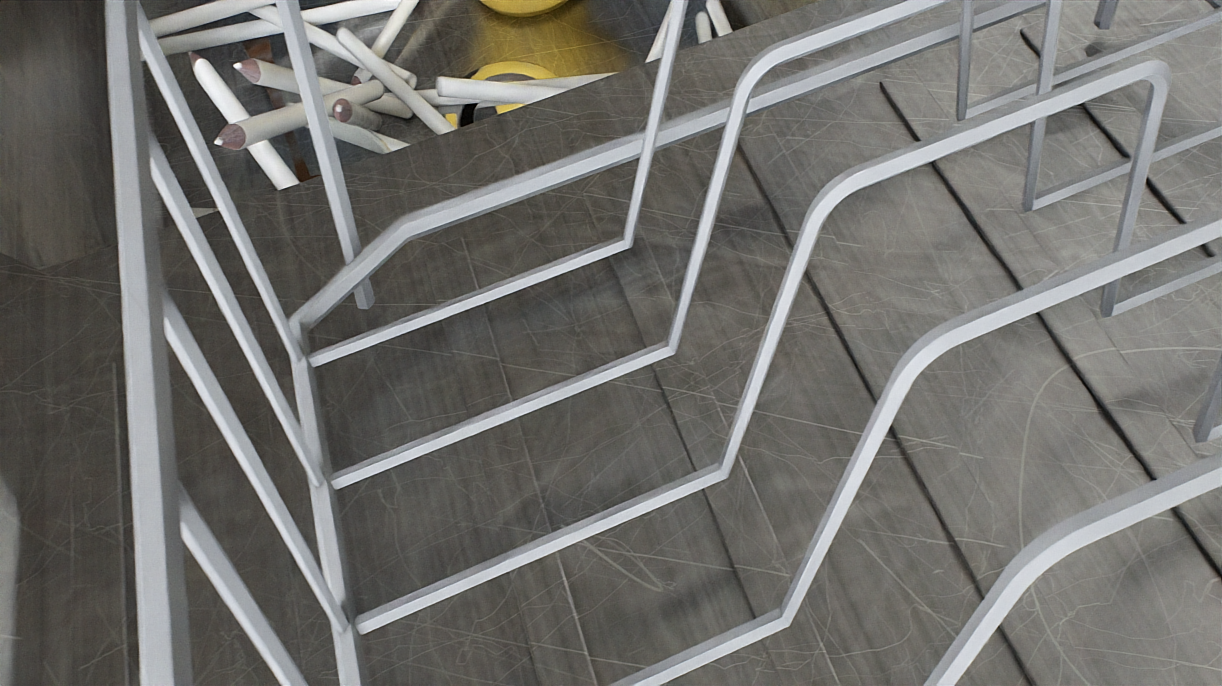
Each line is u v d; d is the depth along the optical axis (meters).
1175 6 0.354
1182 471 0.157
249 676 0.250
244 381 0.297
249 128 0.404
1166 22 0.350
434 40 0.646
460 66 0.631
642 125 0.343
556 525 0.265
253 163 0.597
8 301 0.320
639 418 0.281
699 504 0.266
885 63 0.320
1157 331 0.285
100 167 0.508
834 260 0.304
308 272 0.318
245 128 0.402
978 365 0.283
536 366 0.293
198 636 0.256
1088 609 0.244
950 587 0.249
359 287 0.299
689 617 0.250
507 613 0.253
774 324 0.214
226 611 0.259
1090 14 0.355
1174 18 0.351
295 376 0.268
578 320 0.301
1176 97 0.331
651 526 0.263
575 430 0.280
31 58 0.449
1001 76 0.343
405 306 0.308
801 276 0.205
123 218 0.165
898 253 0.306
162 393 0.148
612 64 0.622
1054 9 0.236
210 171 0.231
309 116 0.268
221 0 0.617
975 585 0.249
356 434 0.285
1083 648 0.239
